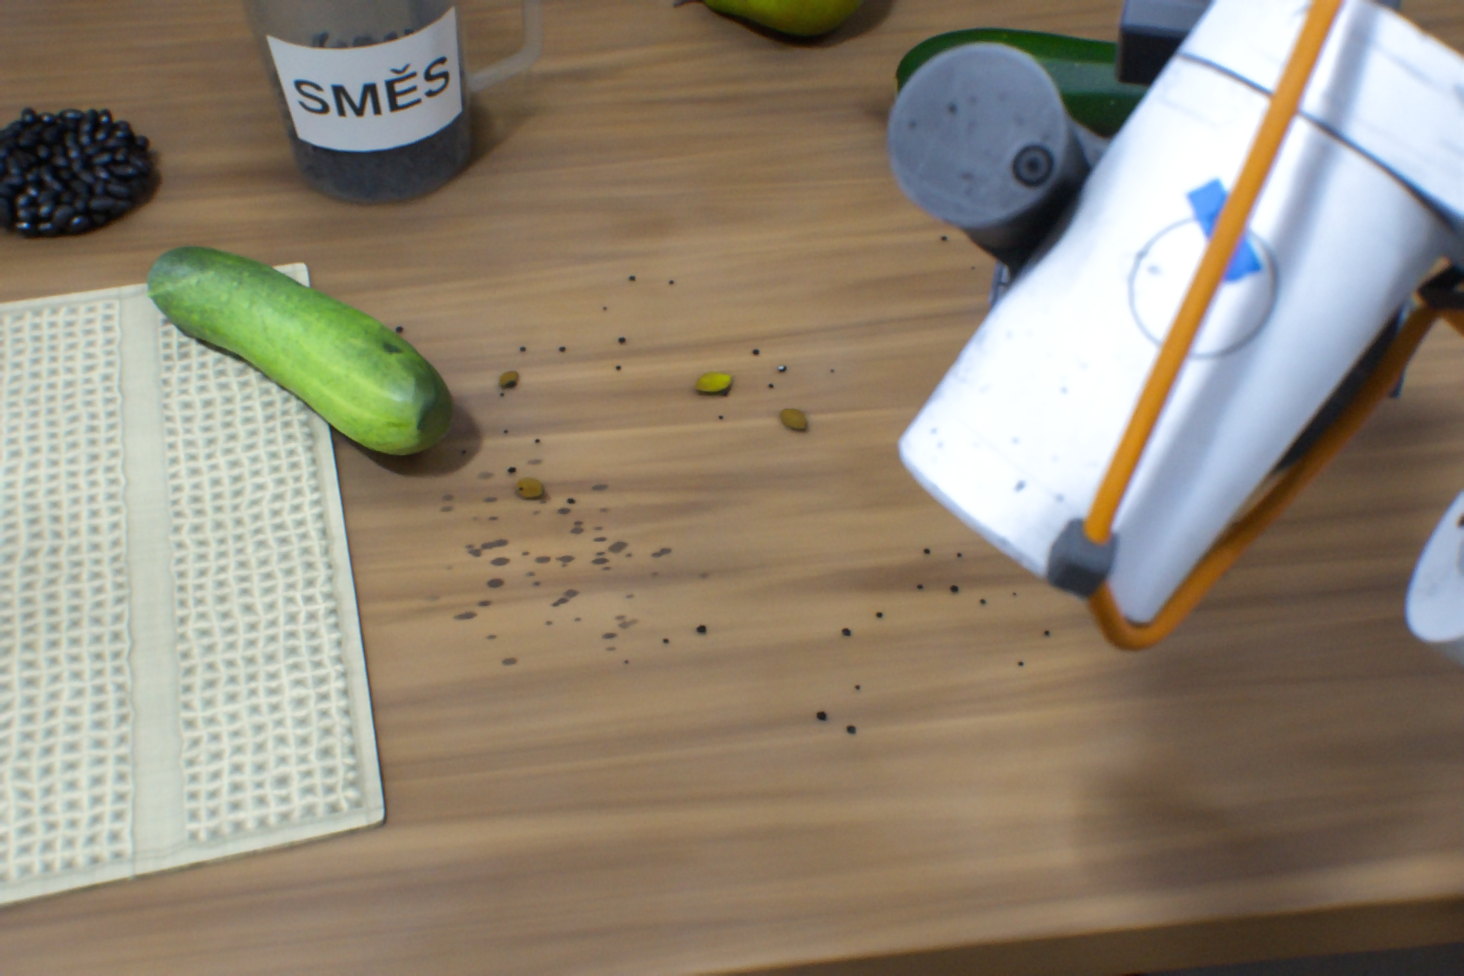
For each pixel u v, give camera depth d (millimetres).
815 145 859
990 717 623
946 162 340
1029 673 636
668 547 681
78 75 909
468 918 572
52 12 950
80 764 614
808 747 615
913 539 681
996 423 345
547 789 606
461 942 567
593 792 604
